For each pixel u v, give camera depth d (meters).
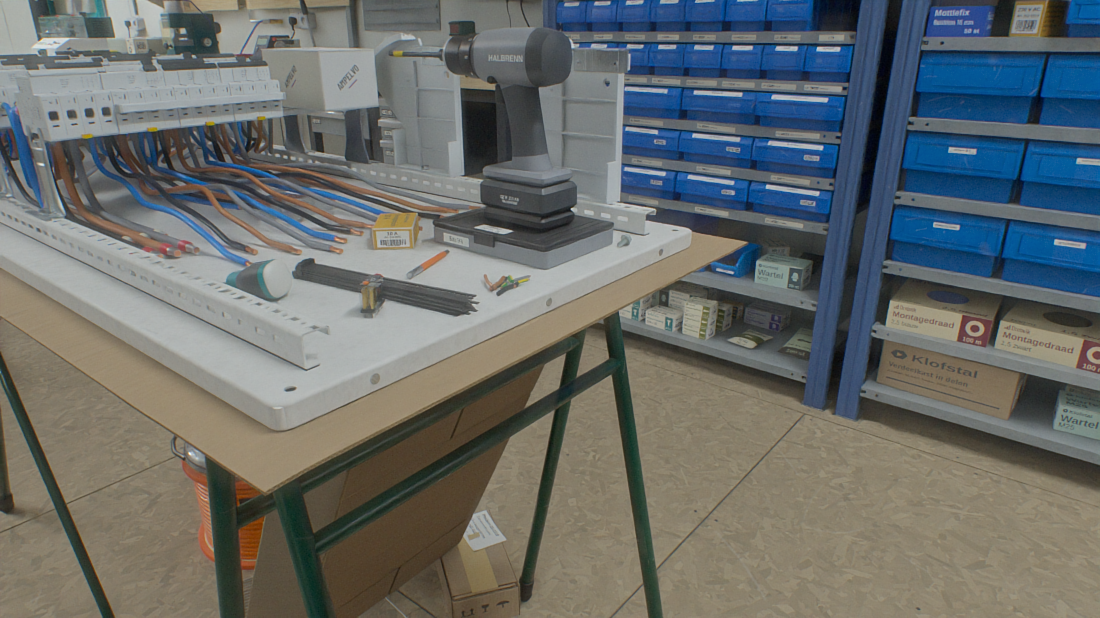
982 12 1.608
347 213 0.964
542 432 2.021
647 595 1.149
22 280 0.776
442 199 1.039
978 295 1.969
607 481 1.801
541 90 0.920
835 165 1.896
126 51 4.356
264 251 0.802
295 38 3.981
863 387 2.027
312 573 0.676
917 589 1.451
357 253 0.793
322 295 0.669
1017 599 1.424
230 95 0.936
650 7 2.100
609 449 1.938
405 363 0.553
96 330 0.650
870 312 1.950
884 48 2.010
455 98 1.012
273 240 0.843
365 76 1.043
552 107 0.917
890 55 2.070
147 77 0.873
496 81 0.756
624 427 1.077
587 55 0.859
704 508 1.698
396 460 0.958
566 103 0.901
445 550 1.408
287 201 0.919
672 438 1.987
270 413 0.480
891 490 1.760
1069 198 1.621
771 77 1.955
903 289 2.017
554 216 0.775
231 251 0.802
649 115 2.213
